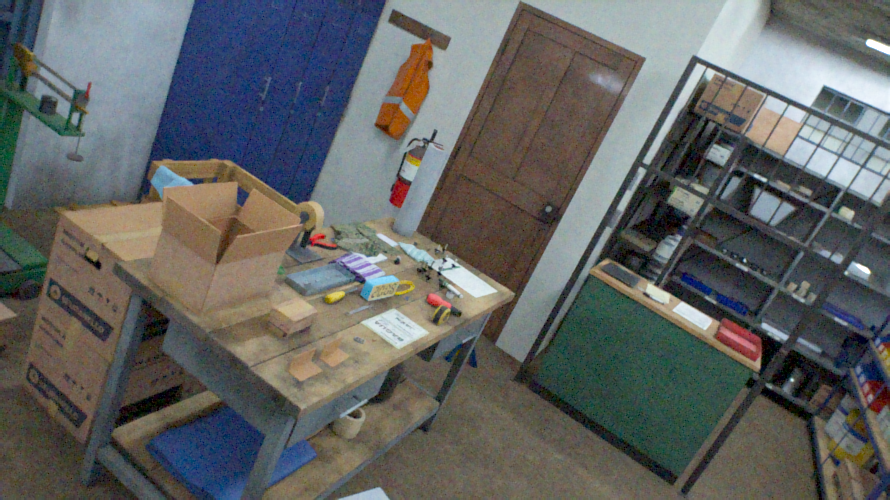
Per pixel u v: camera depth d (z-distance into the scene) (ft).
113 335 7.267
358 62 15.208
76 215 7.397
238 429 8.002
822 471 15.403
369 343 6.972
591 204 13.621
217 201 6.705
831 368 18.638
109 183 13.015
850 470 14.541
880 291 17.860
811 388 19.376
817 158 19.397
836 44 18.798
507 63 13.997
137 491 6.893
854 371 17.858
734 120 14.363
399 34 15.014
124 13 11.373
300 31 13.047
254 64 12.470
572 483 11.392
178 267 6.112
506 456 11.279
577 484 11.430
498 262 14.750
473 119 14.507
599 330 12.897
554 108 13.727
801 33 19.141
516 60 13.942
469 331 9.516
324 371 6.167
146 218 8.027
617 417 12.974
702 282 20.793
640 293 12.695
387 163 15.608
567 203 13.840
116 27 11.386
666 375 12.446
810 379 19.158
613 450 13.011
